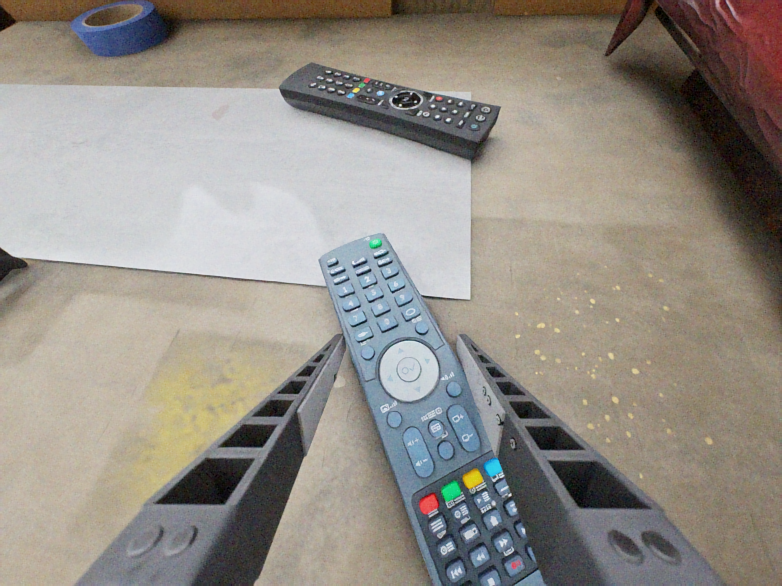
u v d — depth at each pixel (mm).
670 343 145
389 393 119
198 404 142
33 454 134
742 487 115
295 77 251
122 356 156
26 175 237
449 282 166
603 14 338
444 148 217
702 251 170
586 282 164
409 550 111
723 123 209
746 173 190
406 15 366
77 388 149
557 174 209
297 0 362
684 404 131
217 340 158
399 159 223
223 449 63
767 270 162
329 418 135
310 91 239
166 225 201
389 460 108
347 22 365
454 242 180
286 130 250
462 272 169
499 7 344
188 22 392
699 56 179
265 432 73
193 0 376
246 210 204
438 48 317
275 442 65
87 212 211
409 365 123
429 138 216
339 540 113
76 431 138
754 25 142
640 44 298
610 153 217
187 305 170
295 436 77
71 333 165
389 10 359
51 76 331
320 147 236
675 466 119
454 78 283
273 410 84
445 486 103
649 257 170
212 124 261
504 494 100
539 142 228
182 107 278
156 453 132
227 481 64
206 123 262
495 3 345
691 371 137
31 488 128
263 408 80
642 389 135
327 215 197
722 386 134
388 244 157
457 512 98
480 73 285
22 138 265
